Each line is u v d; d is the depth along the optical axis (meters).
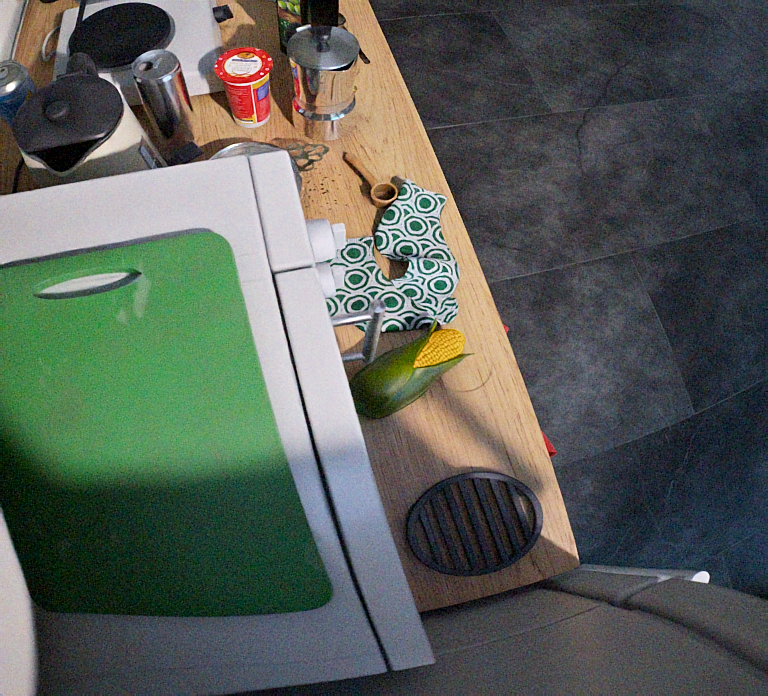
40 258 0.420
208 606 0.271
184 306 0.394
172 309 0.392
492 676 0.242
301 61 0.701
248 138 0.824
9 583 0.069
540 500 0.561
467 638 0.351
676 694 0.179
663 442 1.399
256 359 0.375
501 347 0.666
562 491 1.336
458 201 1.832
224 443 0.342
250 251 0.431
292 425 0.361
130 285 0.400
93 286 0.410
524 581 0.499
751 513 1.203
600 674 0.209
